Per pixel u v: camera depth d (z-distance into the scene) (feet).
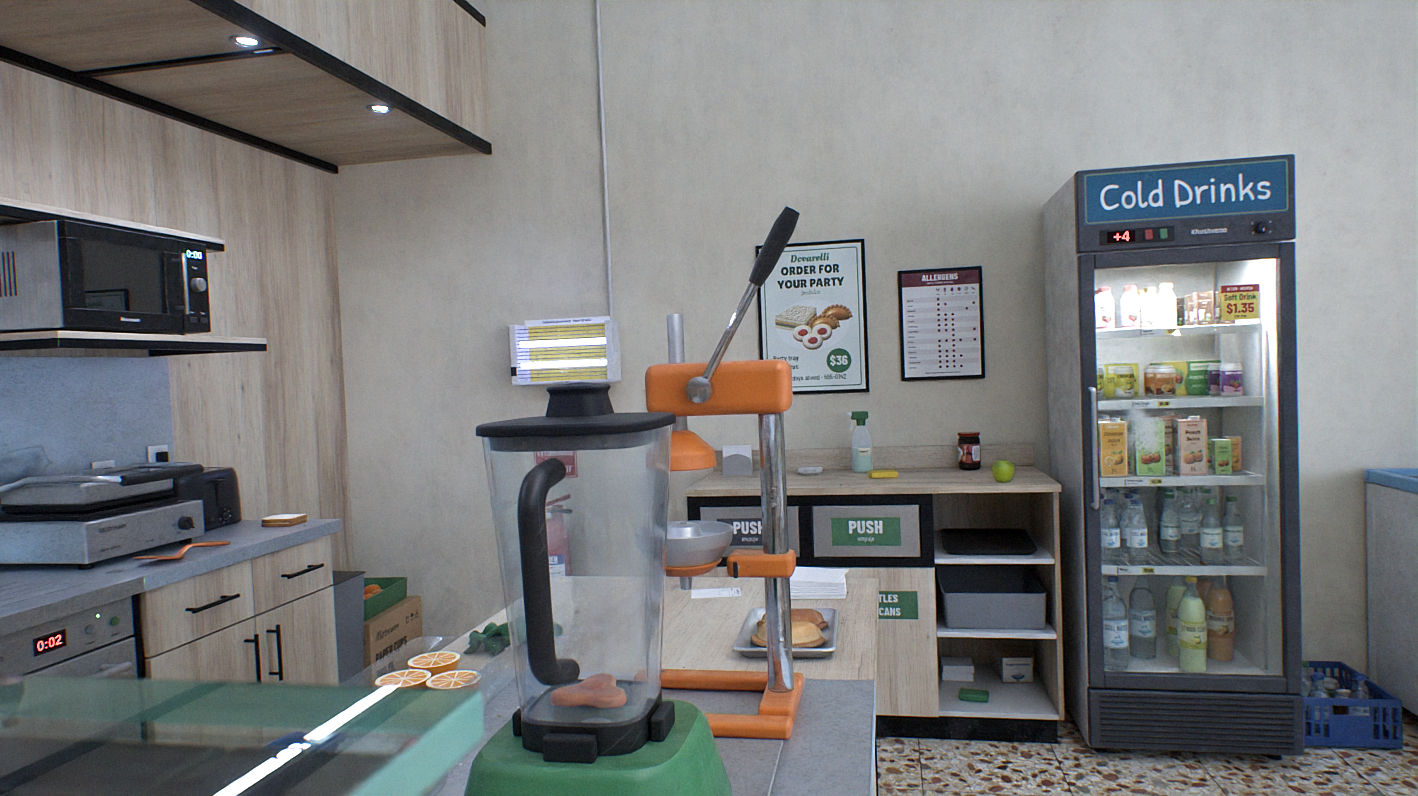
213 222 11.084
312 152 12.666
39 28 8.017
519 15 12.860
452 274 13.236
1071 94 11.479
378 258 13.455
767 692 3.837
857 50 11.970
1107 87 11.393
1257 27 11.032
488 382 13.200
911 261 11.955
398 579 13.001
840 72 12.025
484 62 12.907
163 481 8.577
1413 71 10.729
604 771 2.097
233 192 11.445
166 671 7.570
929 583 10.243
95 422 9.279
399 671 4.210
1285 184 9.120
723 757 3.375
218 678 8.149
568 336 12.770
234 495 9.820
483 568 13.346
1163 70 11.258
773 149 12.243
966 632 10.260
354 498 13.709
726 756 3.383
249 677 8.541
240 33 8.314
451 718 0.417
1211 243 9.285
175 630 7.679
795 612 5.027
